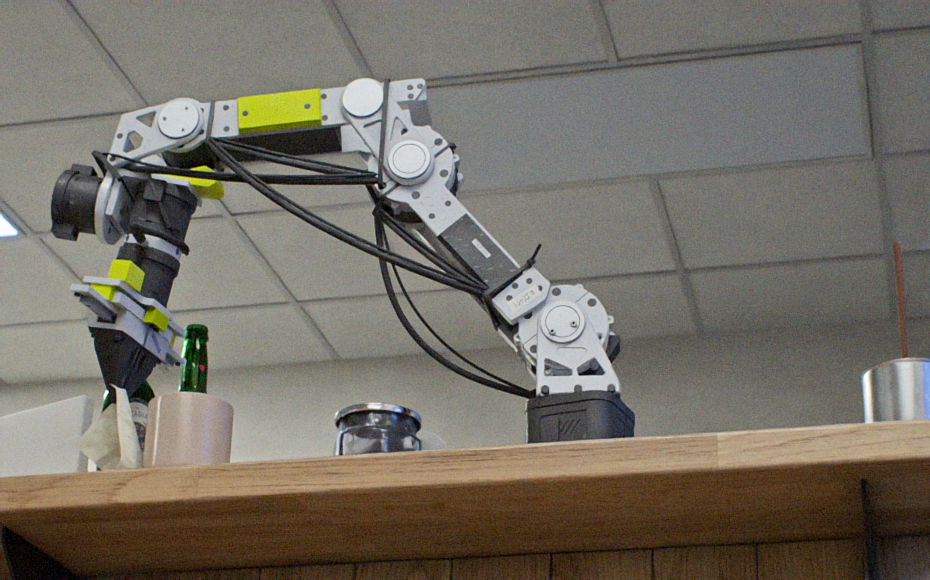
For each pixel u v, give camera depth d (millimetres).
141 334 1896
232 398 6661
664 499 1704
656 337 6372
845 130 5098
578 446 1672
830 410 6136
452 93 4973
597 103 5001
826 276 5931
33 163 5388
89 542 1860
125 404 1871
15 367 6754
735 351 6287
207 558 1899
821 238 5696
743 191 5440
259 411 6617
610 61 4817
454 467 1692
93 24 4731
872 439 1613
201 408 1811
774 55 4766
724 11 4613
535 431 1784
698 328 6293
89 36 4768
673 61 4809
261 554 1882
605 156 5257
